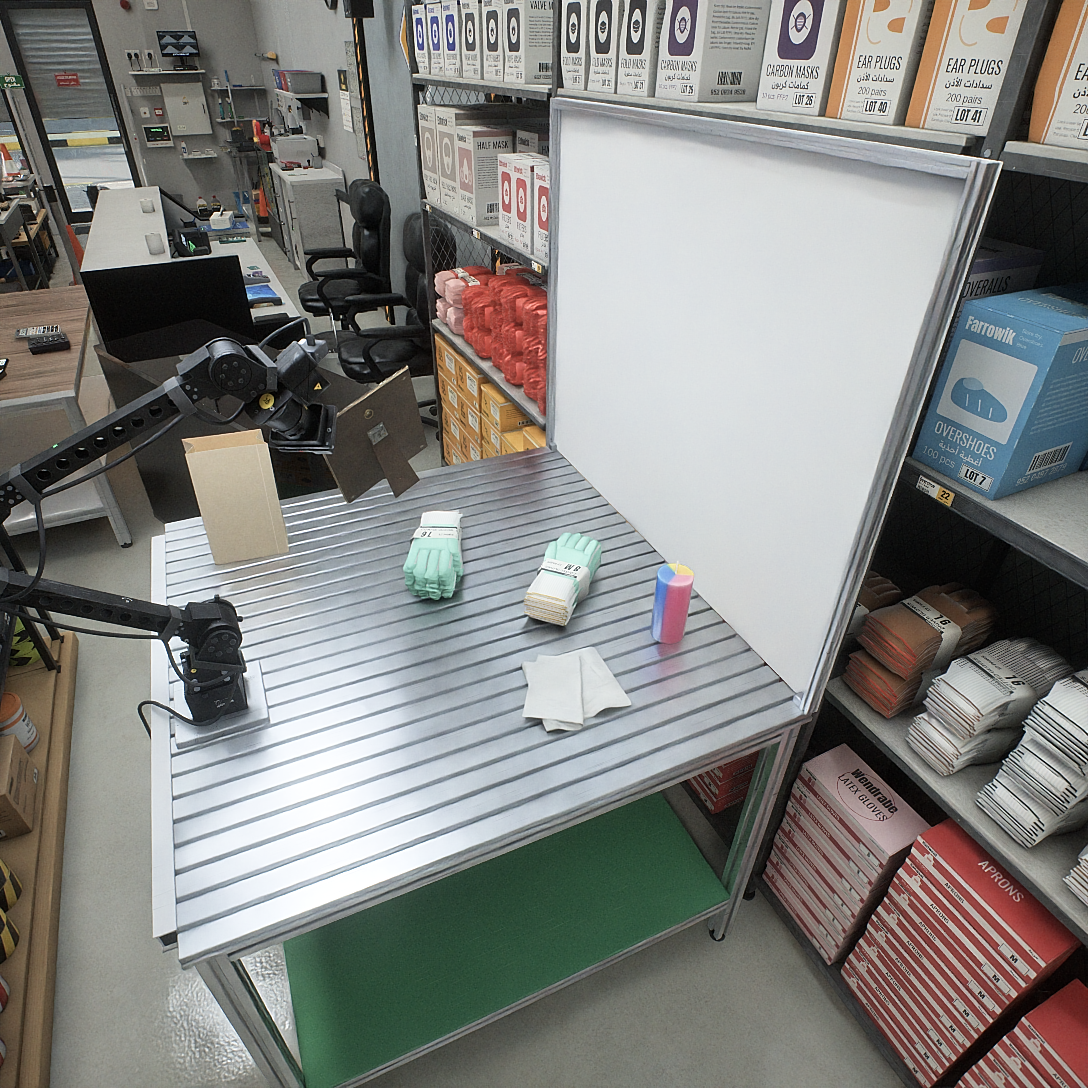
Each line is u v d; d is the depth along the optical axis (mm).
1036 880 1036
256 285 3759
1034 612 1395
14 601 975
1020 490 998
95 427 929
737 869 1555
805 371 1092
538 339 2289
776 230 1077
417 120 2675
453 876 1646
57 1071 1503
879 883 1408
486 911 1579
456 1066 1529
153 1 7843
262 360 984
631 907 1590
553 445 2058
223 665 1168
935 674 1259
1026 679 1128
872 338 962
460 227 2510
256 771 1156
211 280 3052
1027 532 916
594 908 1587
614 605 1509
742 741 1218
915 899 1292
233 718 1220
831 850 1482
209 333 2809
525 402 2407
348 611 1478
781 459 1191
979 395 955
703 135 1176
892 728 1270
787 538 1224
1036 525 928
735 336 1225
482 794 1121
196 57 8292
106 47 7903
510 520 1765
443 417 3372
